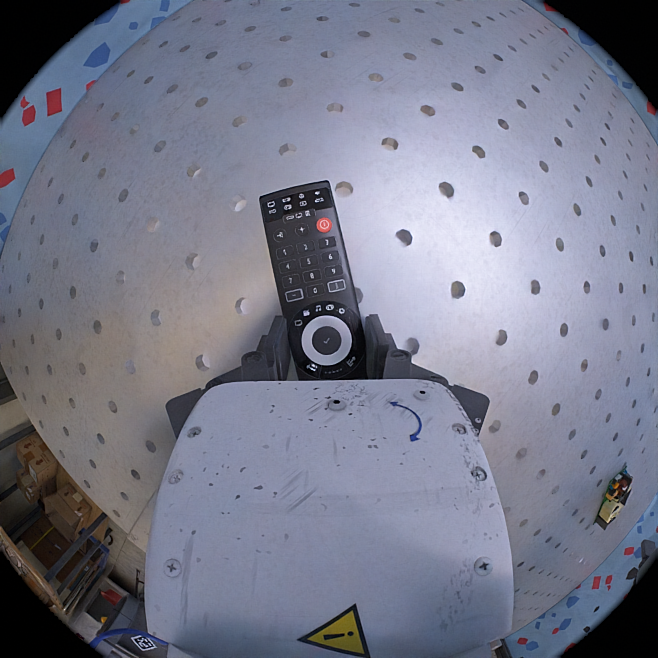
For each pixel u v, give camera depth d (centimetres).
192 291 18.6
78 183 17.1
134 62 14.8
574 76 14.0
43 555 65.9
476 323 18.8
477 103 16.2
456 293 19.7
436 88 16.1
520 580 23.9
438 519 5.2
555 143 16.3
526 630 27.1
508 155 16.9
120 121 16.3
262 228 18.1
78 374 19.7
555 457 20.5
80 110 15.5
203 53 15.3
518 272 18.2
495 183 17.3
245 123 17.9
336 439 7.5
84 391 19.9
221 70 15.9
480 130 16.6
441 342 19.0
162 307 18.8
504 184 17.3
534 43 13.6
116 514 22.4
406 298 18.6
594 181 16.6
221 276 18.5
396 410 8.7
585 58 12.4
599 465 21.0
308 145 17.2
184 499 5.6
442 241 18.1
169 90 16.3
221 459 6.9
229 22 14.5
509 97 15.8
